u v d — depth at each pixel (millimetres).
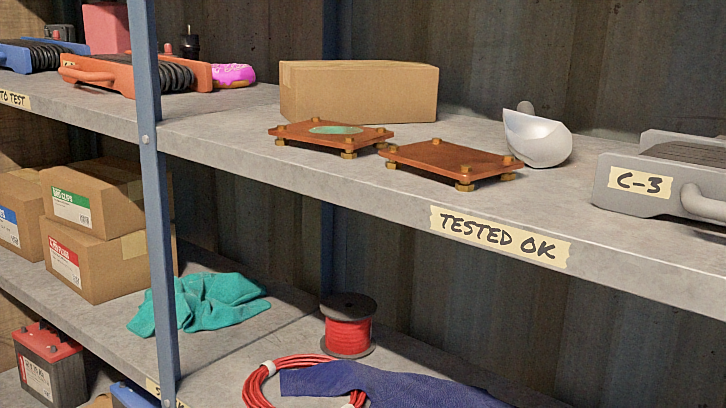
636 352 893
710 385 859
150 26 803
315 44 1126
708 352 851
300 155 689
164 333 906
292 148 718
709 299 428
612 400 923
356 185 609
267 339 1091
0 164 1582
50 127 1656
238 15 1248
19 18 1539
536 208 541
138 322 1121
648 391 908
